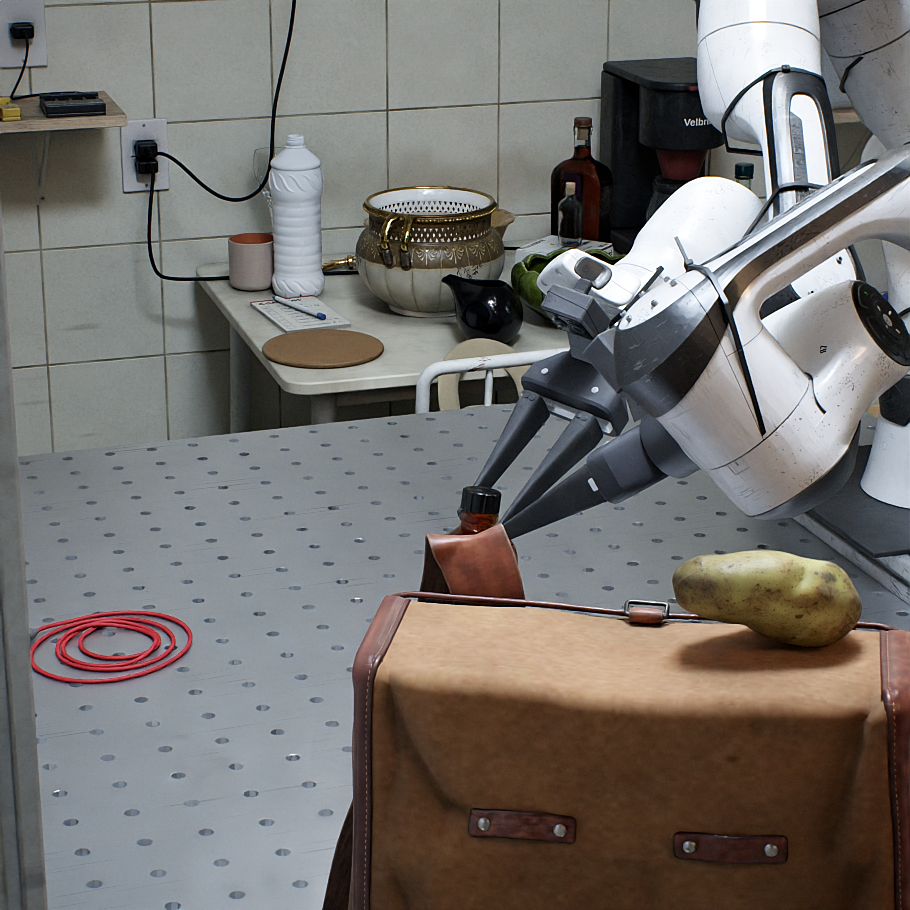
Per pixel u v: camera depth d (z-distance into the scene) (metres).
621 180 3.870
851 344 1.524
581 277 1.878
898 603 2.251
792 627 1.227
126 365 3.853
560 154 3.968
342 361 3.269
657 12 3.937
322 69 3.790
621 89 3.817
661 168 3.793
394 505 2.508
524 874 1.226
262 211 3.838
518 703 1.209
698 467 1.668
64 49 3.651
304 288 3.604
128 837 1.805
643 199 3.894
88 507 2.501
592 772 1.210
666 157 3.765
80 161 3.717
